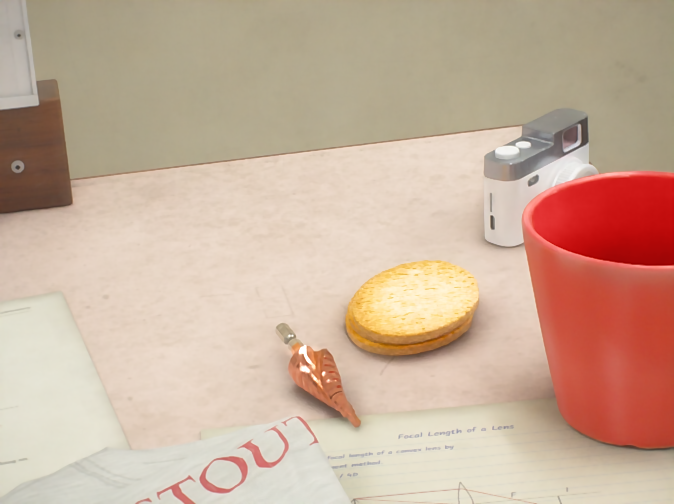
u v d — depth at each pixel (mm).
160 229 1016
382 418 802
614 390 749
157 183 1082
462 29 1864
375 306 874
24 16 995
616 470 751
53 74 1794
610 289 721
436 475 754
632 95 1935
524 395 815
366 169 1085
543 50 1892
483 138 1124
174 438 796
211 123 1850
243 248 985
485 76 1891
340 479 755
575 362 755
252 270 958
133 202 1056
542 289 754
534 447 771
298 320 899
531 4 1868
